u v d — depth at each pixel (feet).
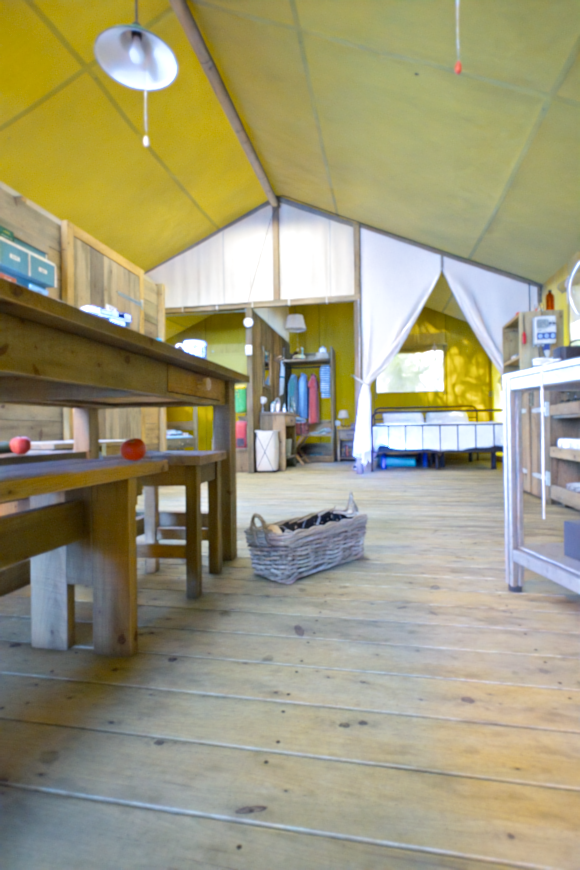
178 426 27.450
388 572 5.501
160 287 15.256
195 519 4.724
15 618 4.282
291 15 9.393
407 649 3.578
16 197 9.378
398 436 18.556
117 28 5.743
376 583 5.115
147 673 3.272
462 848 1.876
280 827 1.994
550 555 4.384
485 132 10.289
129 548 3.511
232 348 27.148
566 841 1.902
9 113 10.824
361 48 9.479
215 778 2.273
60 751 2.480
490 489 12.777
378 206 15.738
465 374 24.630
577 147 9.657
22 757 2.438
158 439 15.173
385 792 2.171
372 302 17.761
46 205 13.826
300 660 3.428
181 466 4.775
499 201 12.511
